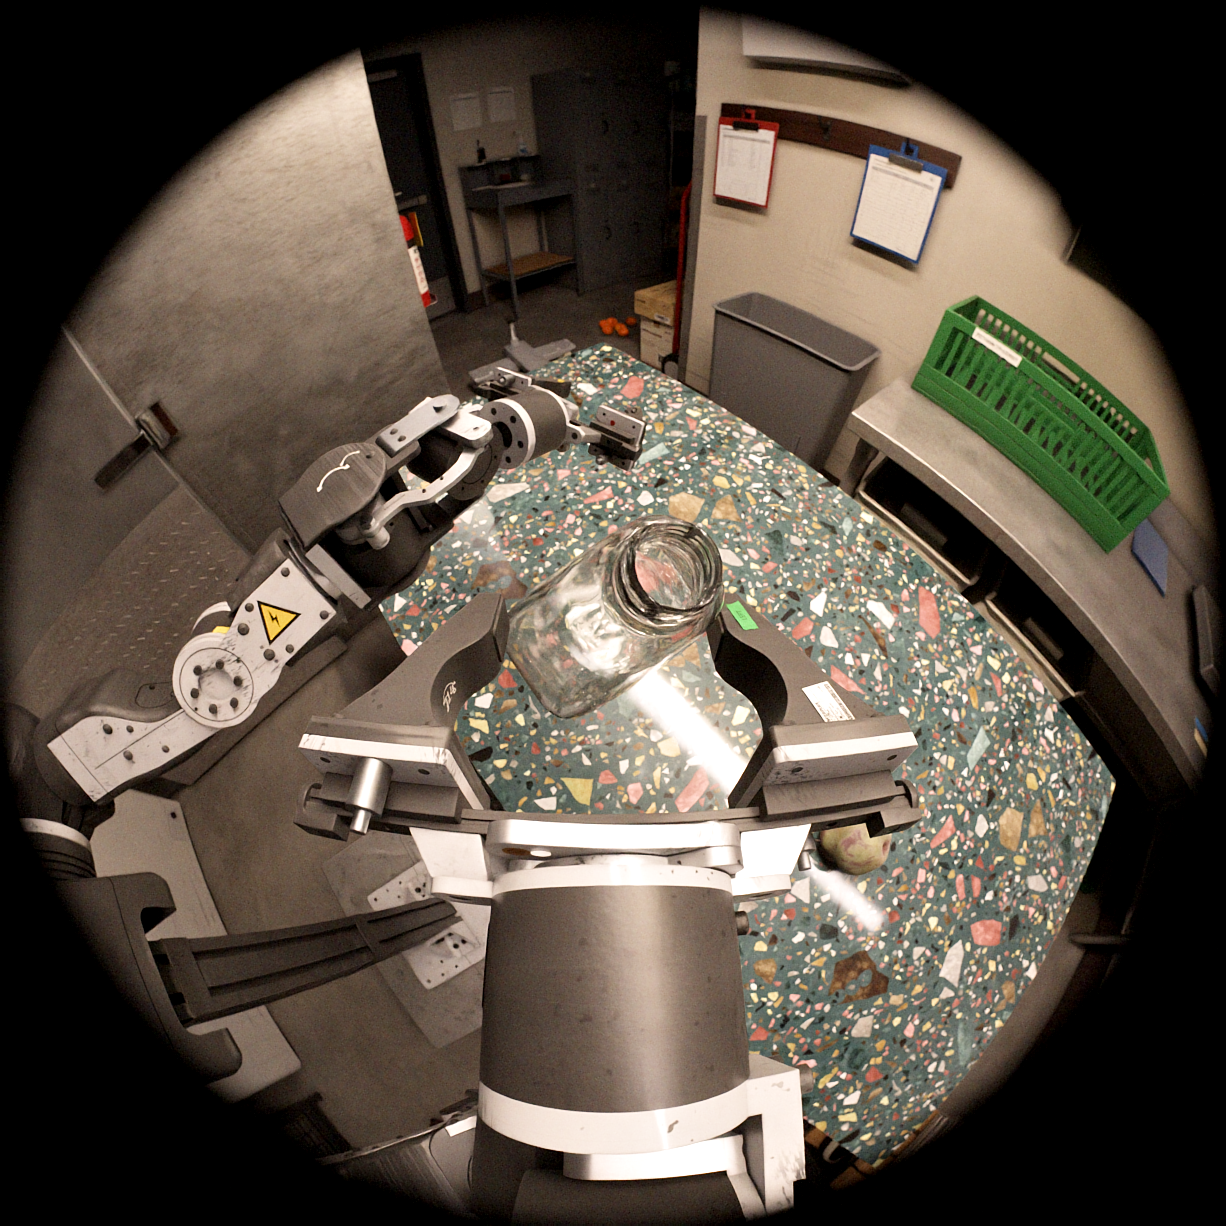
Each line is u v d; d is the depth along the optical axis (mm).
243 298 553
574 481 726
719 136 850
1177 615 456
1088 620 474
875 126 553
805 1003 348
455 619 143
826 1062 302
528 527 680
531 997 56
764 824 98
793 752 93
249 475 838
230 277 500
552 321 2642
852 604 598
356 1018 844
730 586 618
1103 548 539
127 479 554
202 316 510
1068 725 471
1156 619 456
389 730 96
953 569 734
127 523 602
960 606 590
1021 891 365
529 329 2592
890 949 366
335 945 328
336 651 1414
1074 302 501
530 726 529
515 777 498
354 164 491
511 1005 57
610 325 2456
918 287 850
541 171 2124
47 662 524
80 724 132
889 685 534
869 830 101
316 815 95
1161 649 424
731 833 83
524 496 714
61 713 128
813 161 767
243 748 1268
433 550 666
